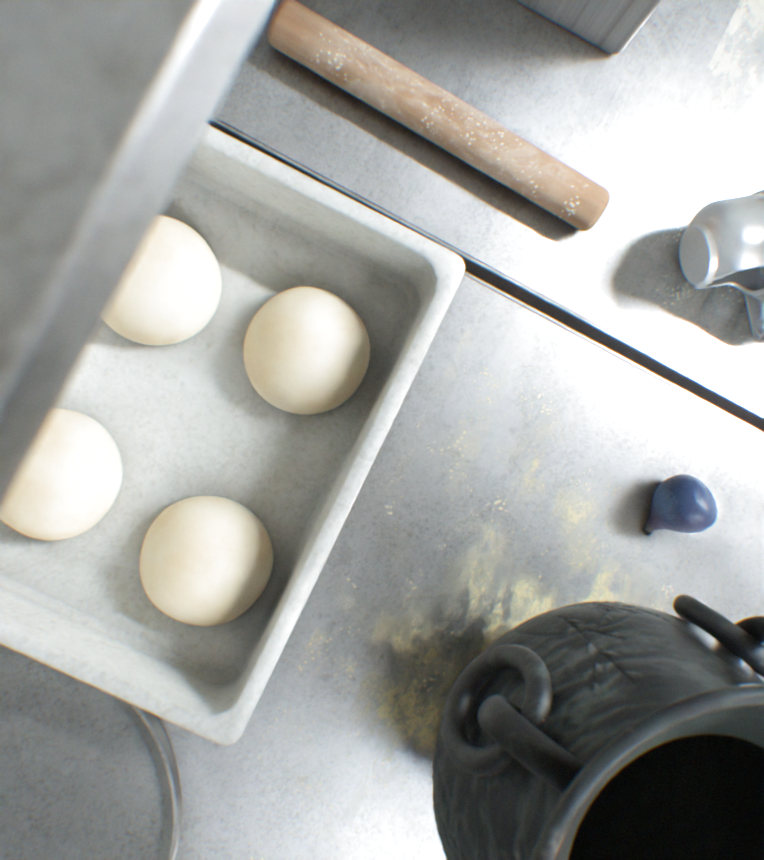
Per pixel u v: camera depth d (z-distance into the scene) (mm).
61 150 148
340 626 688
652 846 646
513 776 487
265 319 642
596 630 537
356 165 699
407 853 689
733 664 529
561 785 445
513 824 477
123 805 650
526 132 714
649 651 513
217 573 619
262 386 648
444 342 703
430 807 692
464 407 703
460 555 699
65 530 629
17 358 147
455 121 668
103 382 665
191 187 675
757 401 728
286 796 681
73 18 149
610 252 718
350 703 688
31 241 147
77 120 148
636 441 717
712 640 551
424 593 696
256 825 678
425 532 697
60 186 148
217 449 672
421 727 693
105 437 643
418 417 699
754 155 733
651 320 721
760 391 729
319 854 682
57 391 173
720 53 732
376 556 693
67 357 169
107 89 149
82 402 663
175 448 669
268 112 693
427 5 708
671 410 720
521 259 711
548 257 713
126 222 163
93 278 161
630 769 684
